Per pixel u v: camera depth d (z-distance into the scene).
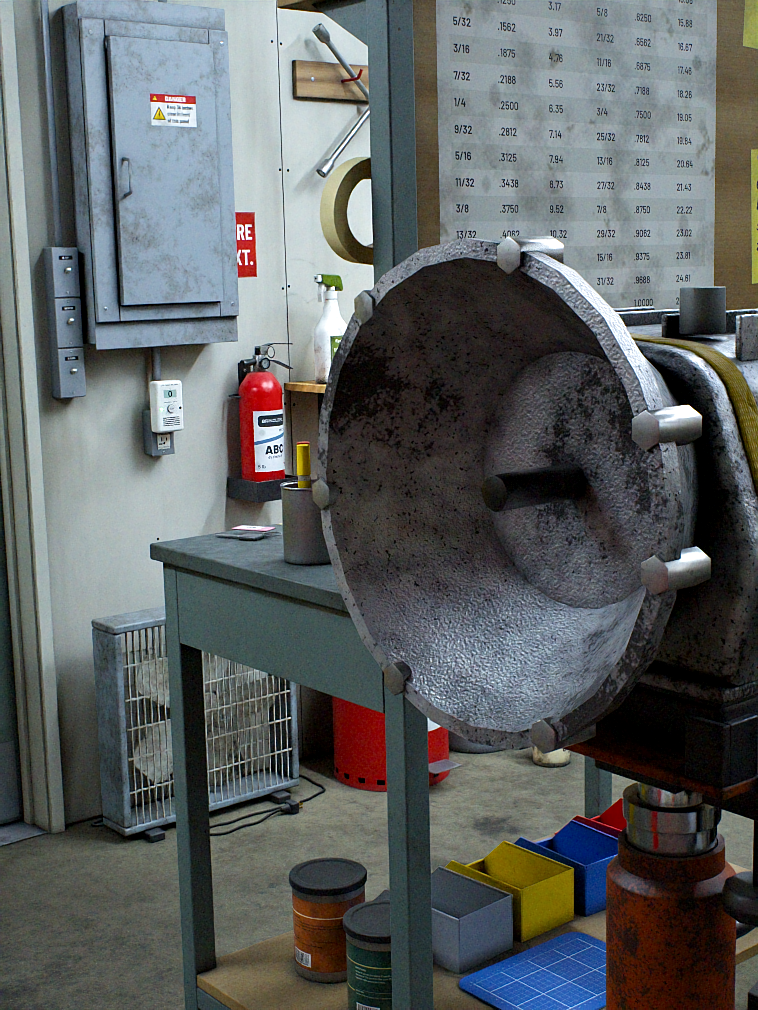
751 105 1.853
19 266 3.240
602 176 1.695
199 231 3.388
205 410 3.606
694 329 1.107
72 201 3.321
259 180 3.632
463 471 1.197
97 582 3.468
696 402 1.034
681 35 1.754
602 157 1.691
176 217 3.346
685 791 1.227
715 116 1.810
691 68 1.772
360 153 3.820
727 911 1.188
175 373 3.541
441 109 1.531
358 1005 1.843
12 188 3.210
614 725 1.164
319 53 3.704
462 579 1.182
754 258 1.890
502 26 1.572
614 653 1.019
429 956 1.640
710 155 1.812
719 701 1.044
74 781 3.488
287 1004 1.924
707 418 1.030
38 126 3.249
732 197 1.849
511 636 1.141
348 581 1.183
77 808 3.501
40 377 3.318
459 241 1.029
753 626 1.038
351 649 1.636
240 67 3.562
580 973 1.980
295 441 3.790
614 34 1.682
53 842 3.401
